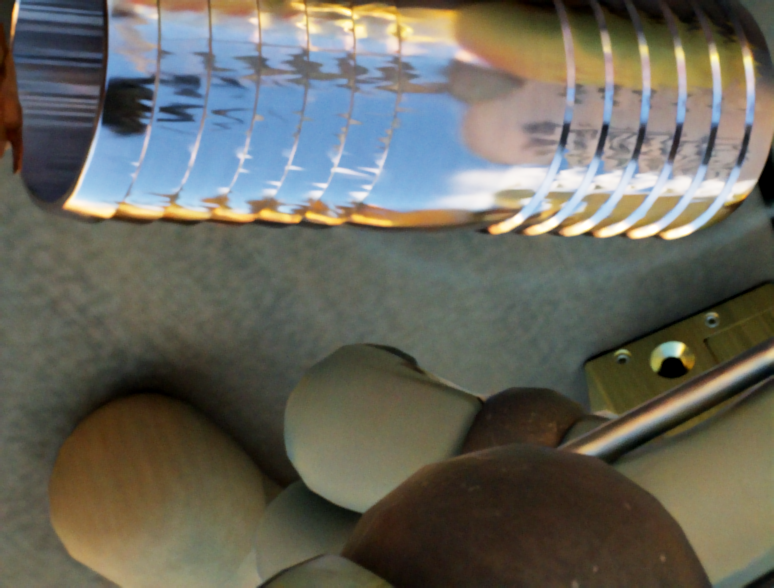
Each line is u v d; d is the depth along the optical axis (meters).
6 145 0.176
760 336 0.336
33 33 0.219
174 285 0.274
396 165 0.214
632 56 0.230
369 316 0.300
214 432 0.280
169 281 0.272
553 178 0.227
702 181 0.242
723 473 0.093
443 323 0.310
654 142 0.233
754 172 0.247
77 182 0.196
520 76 0.219
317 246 0.281
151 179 0.198
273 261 0.279
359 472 0.136
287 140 0.203
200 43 0.194
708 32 0.240
